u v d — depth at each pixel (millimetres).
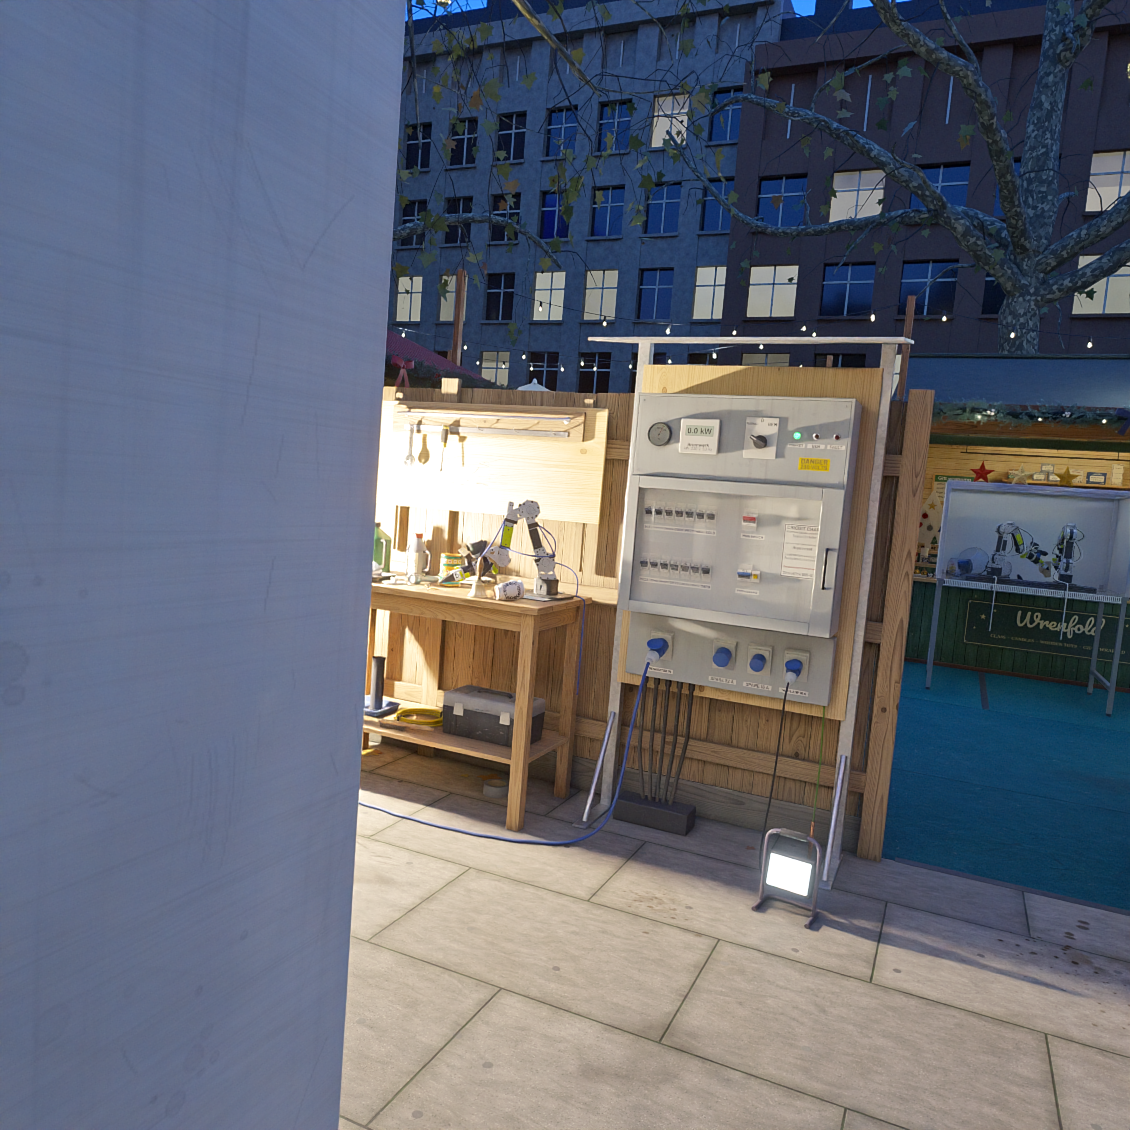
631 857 3310
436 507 4166
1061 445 7714
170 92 457
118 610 462
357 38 581
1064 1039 2356
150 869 500
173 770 507
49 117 401
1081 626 7666
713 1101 2002
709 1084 2059
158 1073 522
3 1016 428
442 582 3608
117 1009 490
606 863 3239
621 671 3743
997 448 9974
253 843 574
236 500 528
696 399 3335
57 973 453
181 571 497
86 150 419
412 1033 2161
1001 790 4505
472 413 4038
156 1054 519
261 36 507
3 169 385
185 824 520
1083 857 3673
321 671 618
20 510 408
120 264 441
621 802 3662
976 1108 2051
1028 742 5549
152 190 453
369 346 627
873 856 3458
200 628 514
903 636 3373
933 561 8487
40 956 443
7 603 407
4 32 379
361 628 654
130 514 462
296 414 567
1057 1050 2304
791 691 3377
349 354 608
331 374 593
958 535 7683
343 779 654
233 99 494
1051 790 4574
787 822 3622
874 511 3306
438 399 4228
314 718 616
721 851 3434
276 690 578
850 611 3342
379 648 4443
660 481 3391
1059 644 7743
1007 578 6790
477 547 3641
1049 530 7409
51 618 428
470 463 4078
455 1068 2045
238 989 576
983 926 2976
